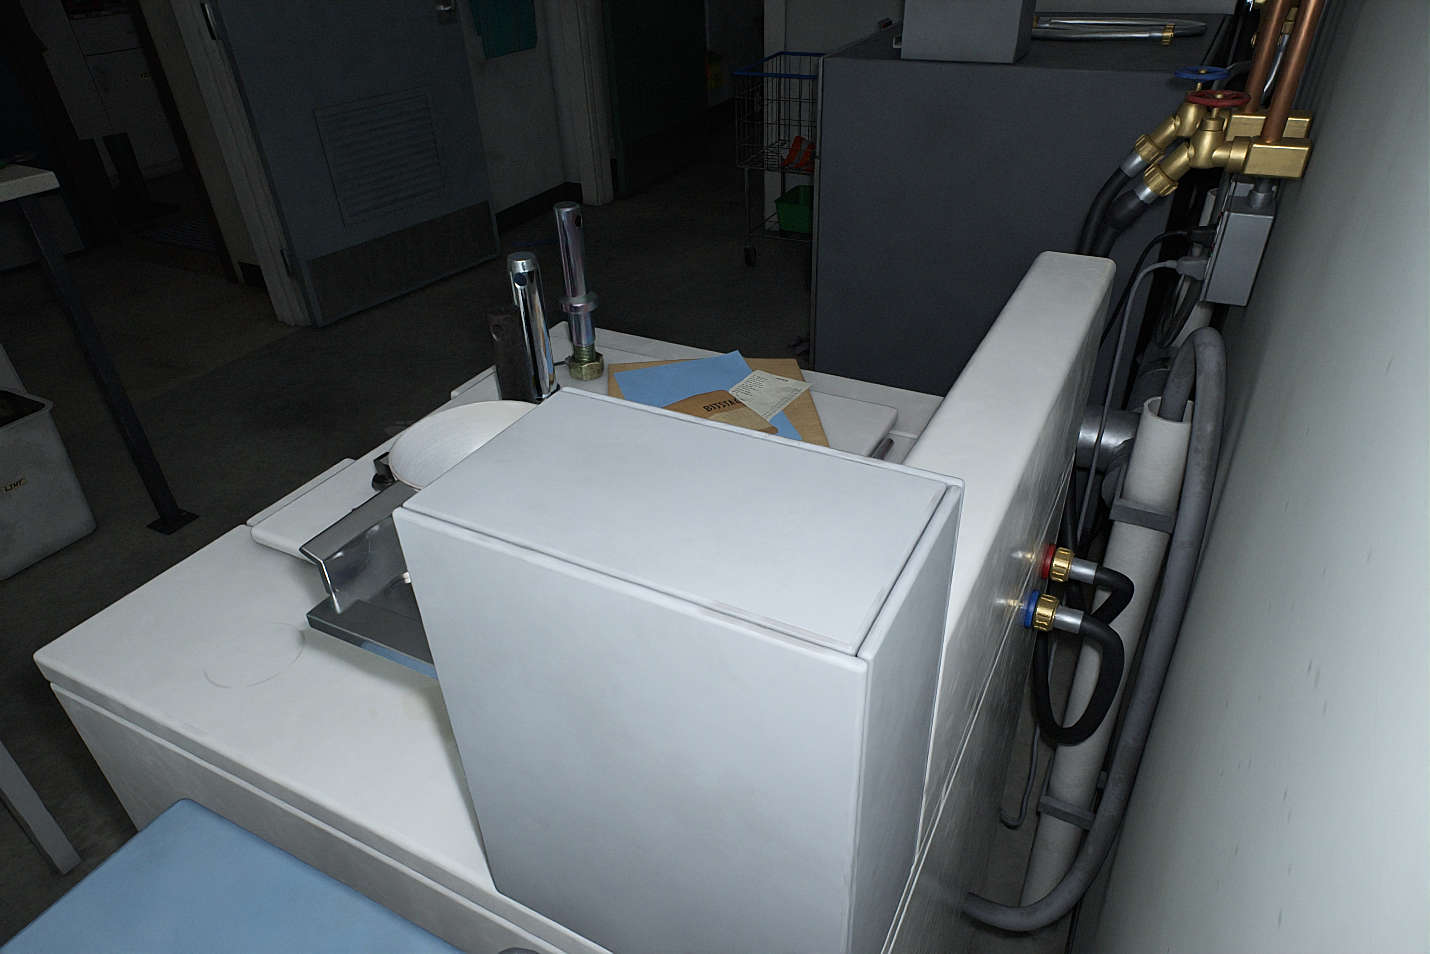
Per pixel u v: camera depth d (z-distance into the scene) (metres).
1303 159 0.867
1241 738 0.424
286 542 0.790
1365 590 0.285
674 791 0.387
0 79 3.817
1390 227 0.401
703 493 0.385
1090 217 1.095
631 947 0.482
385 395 3.006
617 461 0.408
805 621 0.317
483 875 0.539
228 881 0.504
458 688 0.430
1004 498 0.543
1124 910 0.740
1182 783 0.584
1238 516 0.654
